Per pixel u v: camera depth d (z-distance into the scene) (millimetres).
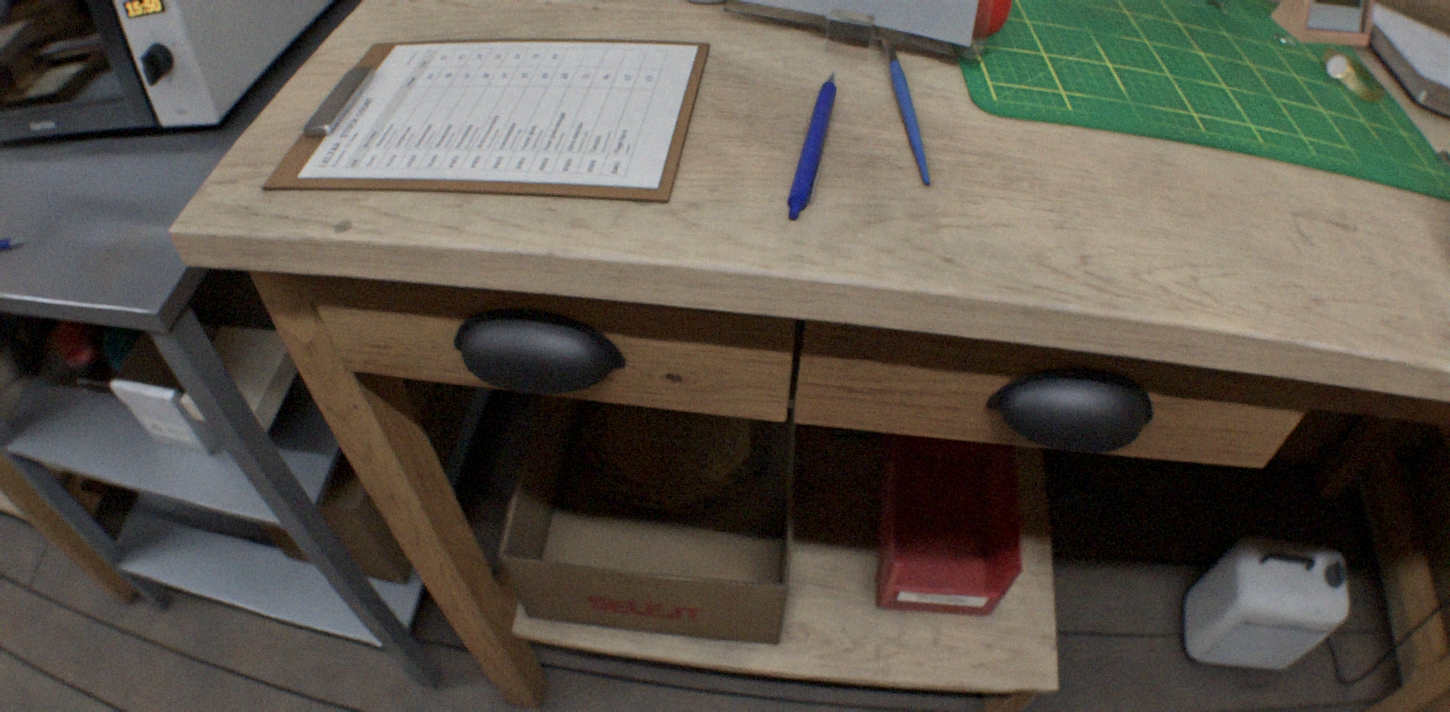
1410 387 365
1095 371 427
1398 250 411
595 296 410
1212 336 367
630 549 1029
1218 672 1118
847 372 458
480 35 535
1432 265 405
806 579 1008
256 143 463
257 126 476
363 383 560
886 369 452
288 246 410
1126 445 440
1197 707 1085
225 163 452
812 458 1121
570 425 1128
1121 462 1382
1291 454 1342
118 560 1055
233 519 1120
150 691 1080
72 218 588
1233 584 1016
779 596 847
